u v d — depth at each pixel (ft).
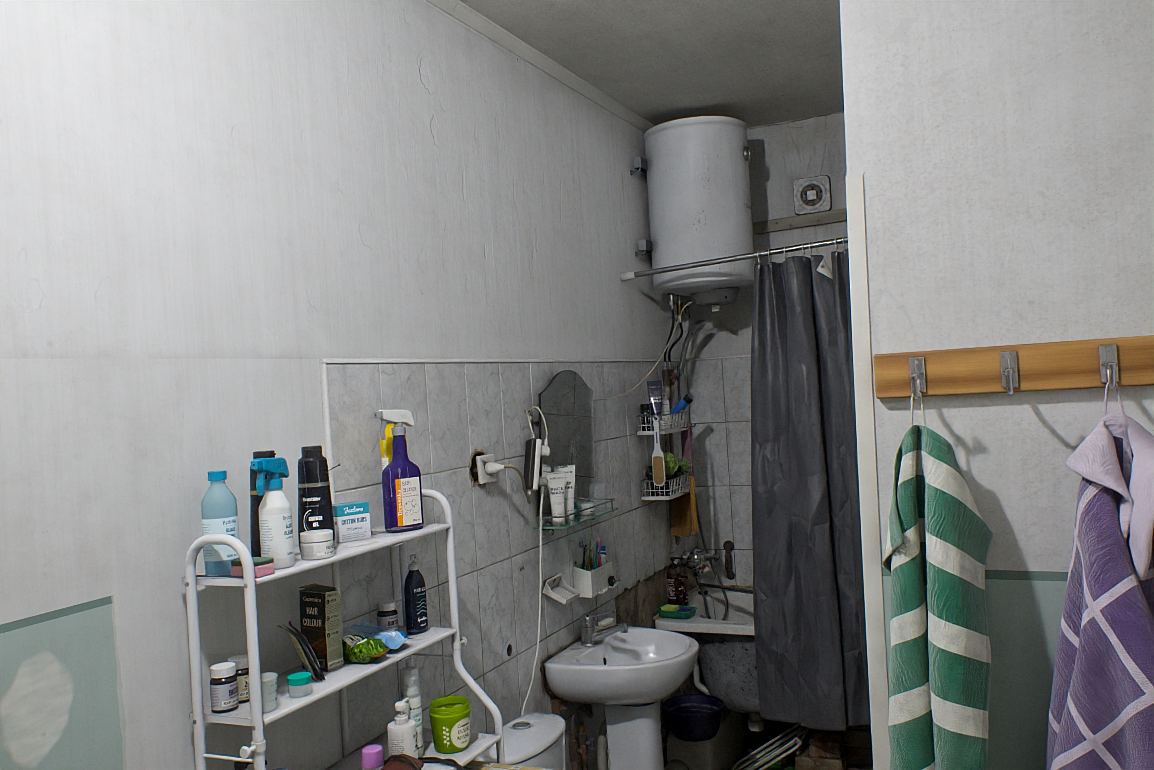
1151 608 4.328
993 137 4.787
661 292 13.952
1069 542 4.695
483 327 9.712
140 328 5.945
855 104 5.052
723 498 15.199
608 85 12.369
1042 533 4.742
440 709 7.265
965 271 4.853
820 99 13.635
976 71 4.812
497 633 9.555
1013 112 4.748
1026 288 4.743
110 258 5.783
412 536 7.265
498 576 9.636
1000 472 4.811
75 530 5.473
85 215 5.648
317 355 7.405
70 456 5.470
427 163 8.956
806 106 13.943
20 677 5.140
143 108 6.069
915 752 4.671
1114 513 4.349
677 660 10.188
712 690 13.500
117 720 5.651
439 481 8.771
